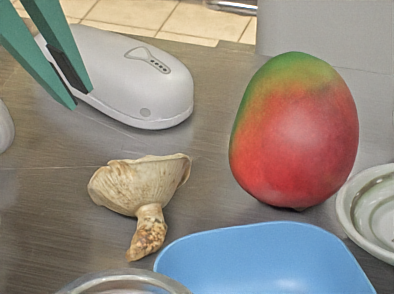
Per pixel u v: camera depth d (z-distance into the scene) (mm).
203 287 576
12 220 645
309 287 581
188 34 2752
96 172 622
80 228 640
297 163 620
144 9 2861
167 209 657
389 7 918
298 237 576
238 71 798
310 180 623
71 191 670
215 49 825
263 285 583
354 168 698
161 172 614
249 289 581
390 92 778
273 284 584
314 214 657
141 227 616
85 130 727
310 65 635
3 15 492
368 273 612
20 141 715
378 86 785
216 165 697
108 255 620
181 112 729
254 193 639
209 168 694
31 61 517
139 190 615
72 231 637
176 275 565
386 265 619
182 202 663
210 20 2818
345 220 613
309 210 660
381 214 644
